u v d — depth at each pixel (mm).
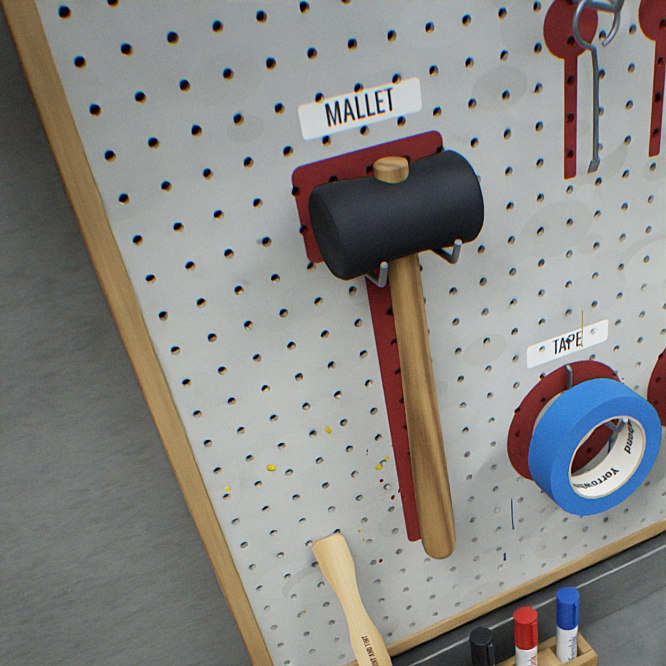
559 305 680
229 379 582
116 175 460
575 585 960
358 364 625
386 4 467
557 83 551
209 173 508
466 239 537
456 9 487
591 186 619
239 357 574
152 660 749
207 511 640
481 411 715
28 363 529
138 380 555
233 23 436
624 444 770
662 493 916
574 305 688
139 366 539
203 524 646
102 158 450
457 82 519
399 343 589
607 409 699
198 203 493
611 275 685
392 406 666
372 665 780
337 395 639
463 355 667
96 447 592
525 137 567
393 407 667
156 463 625
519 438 757
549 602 949
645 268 697
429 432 640
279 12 443
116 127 443
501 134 558
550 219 622
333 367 618
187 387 570
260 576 714
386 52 486
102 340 544
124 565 669
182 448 594
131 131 448
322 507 698
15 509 591
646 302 723
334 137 506
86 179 450
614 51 554
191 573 708
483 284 633
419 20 482
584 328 709
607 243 662
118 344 552
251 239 524
